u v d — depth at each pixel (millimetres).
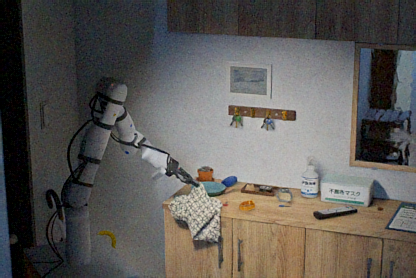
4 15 3524
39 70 3704
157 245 4095
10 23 3524
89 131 3147
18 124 3642
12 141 3676
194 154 3894
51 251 3393
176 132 3898
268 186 3690
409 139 3484
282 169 3753
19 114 3626
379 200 3581
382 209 3462
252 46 3655
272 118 3685
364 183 3510
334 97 3580
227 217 3470
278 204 3536
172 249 3606
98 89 3137
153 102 3901
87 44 3948
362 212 3441
